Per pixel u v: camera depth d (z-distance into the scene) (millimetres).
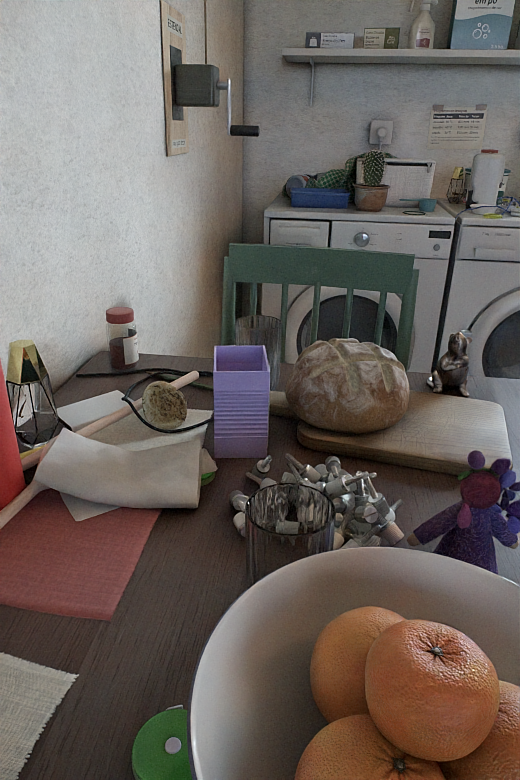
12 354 619
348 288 1152
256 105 2261
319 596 390
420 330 1915
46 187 765
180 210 1445
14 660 406
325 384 664
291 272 1163
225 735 307
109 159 970
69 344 869
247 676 343
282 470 637
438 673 257
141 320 1202
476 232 1762
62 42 779
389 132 2202
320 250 1135
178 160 1393
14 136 681
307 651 373
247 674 344
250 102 2259
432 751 252
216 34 1701
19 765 340
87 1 845
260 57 2189
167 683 393
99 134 922
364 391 652
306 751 281
